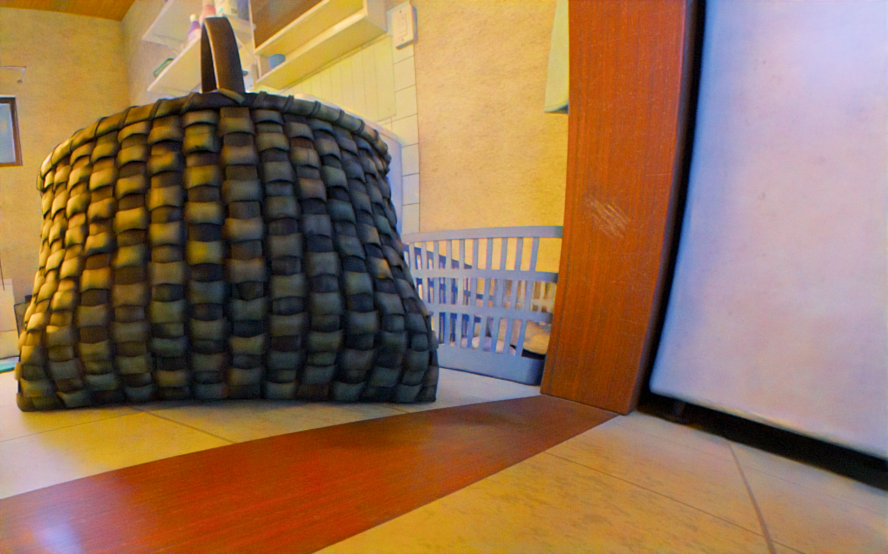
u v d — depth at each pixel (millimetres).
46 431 320
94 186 267
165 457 230
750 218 154
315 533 142
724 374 242
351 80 853
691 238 220
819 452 244
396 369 310
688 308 256
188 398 375
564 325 385
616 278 297
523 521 136
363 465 200
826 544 79
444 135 732
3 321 2151
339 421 284
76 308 316
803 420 172
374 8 614
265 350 315
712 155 158
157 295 292
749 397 222
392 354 300
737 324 210
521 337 504
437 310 627
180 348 322
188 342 320
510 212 697
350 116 222
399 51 679
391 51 695
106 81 1800
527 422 289
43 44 1543
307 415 304
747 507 123
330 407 329
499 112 577
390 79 754
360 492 170
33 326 342
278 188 234
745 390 224
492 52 497
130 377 358
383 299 270
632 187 231
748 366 213
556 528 128
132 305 302
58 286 324
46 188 329
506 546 122
